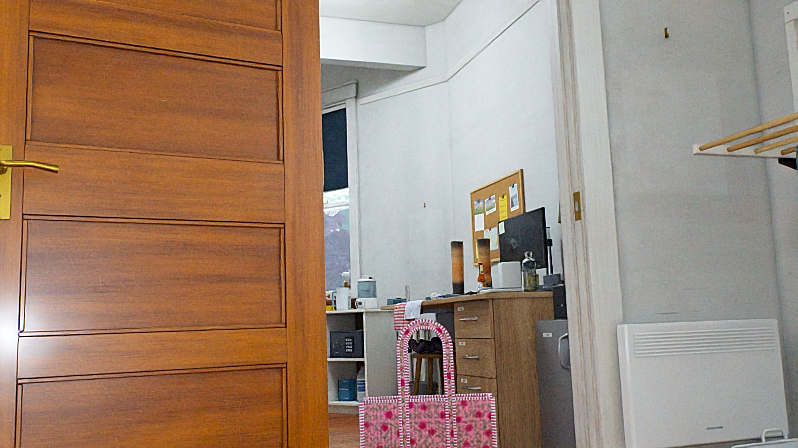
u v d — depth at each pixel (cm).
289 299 191.5
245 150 192.7
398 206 564.5
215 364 180.2
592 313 227.6
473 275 498.4
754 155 228.0
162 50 184.9
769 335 238.4
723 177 252.7
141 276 176.0
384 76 584.4
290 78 200.3
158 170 180.0
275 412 187.0
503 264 355.2
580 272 232.6
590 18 241.9
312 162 200.0
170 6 188.4
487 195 475.0
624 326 222.6
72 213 169.4
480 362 329.9
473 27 501.7
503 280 354.2
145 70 183.1
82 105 174.9
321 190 200.1
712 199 249.9
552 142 400.0
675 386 224.8
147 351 173.1
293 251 193.9
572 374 236.6
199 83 189.3
